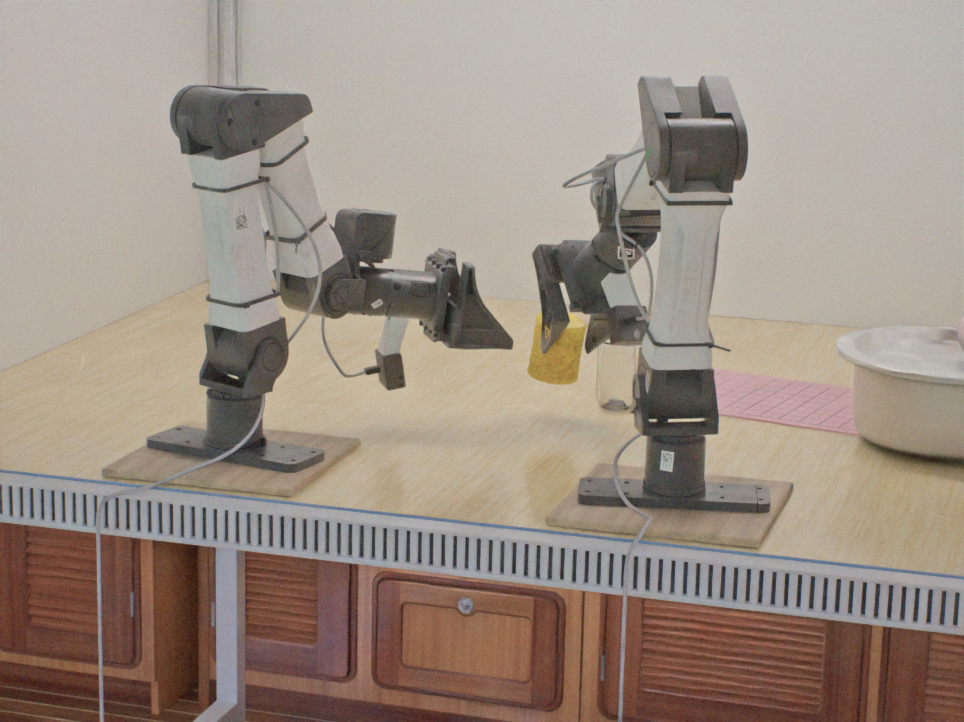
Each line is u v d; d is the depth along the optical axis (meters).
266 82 3.390
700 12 3.175
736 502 2.268
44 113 2.877
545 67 3.259
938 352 2.608
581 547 2.187
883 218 3.166
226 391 2.407
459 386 2.807
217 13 3.348
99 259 3.070
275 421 2.617
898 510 2.321
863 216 3.173
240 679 3.599
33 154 2.858
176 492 2.335
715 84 2.226
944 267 3.156
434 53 3.303
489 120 3.301
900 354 2.590
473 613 3.915
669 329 2.243
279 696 4.139
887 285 3.185
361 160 3.373
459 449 2.515
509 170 3.310
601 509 2.268
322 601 3.999
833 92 3.146
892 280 3.182
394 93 3.334
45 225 2.907
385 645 3.981
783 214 3.206
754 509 2.268
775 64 3.161
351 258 2.502
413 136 3.341
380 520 2.255
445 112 3.318
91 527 2.342
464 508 2.292
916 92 3.113
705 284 2.229
